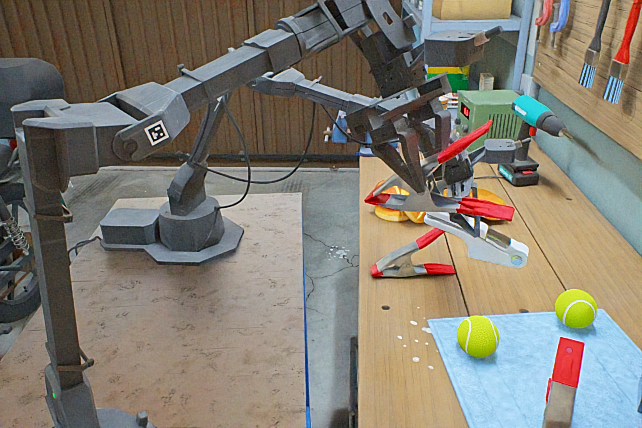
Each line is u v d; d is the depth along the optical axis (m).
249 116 3.827
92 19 3.579
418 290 1.010
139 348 0.822
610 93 1.094
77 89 3.808
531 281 1.030
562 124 1.261
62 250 0.443
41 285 0.468
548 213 1.292
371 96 3.689
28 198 0.436
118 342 0.836
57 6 3.552
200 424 0.686
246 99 3.771
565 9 1.374
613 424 0.711
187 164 1.022
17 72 2.093
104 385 0.752
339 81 3.666
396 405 0.755
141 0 3.512
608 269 1.062
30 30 3.654
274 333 0.848
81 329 0.867
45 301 0.465
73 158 0.394
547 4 1.500
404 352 0.854
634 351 0.840
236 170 4.012
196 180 1.076
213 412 0.704
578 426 0.710
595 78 1.263
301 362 0.786
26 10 3.593
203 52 3.624
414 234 1.210
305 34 0.521
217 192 3.657
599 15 1.164
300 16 0.520
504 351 0.845
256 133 3.869
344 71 3.616
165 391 0.739
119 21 3.584
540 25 1.580
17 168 2.223
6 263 2.239
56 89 2.297
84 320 0.888
